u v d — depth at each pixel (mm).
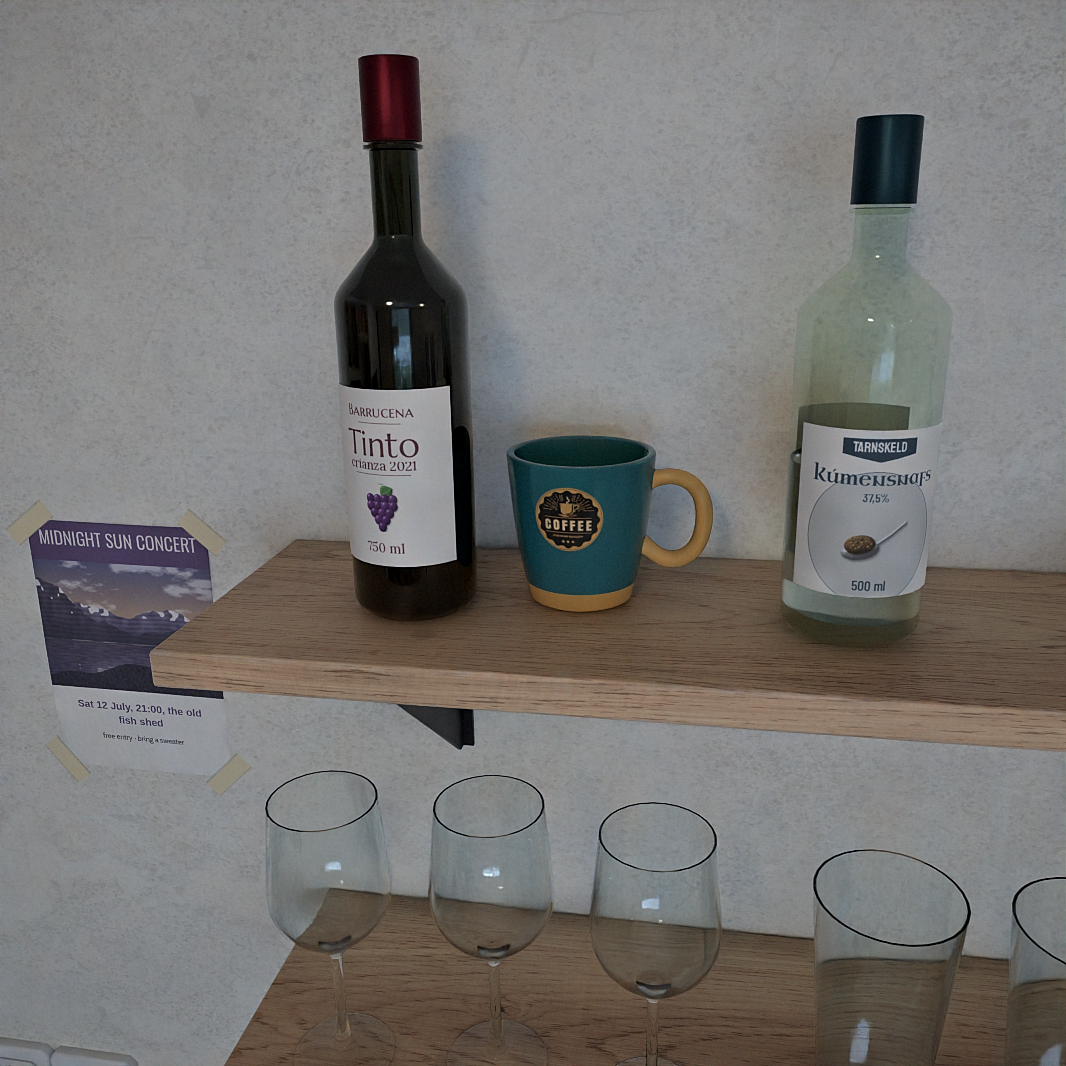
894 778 702
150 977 881
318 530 722
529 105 611
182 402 711
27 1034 930
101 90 654
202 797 812
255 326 684
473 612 586
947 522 642
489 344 660
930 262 598
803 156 593
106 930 874
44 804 844
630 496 558
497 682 508
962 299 601
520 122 615
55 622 785
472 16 602
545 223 630
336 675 523
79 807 838
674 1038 661
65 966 895
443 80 615
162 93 648
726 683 493
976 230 589
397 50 615
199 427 714
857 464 495
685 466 661
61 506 754
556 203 625
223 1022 882
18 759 834
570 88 604
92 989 898
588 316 643
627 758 734
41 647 796
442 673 512
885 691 483
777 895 746
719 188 606
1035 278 591
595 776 743
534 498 559
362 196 645
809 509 517
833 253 606
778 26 575
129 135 660
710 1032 666
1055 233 582
